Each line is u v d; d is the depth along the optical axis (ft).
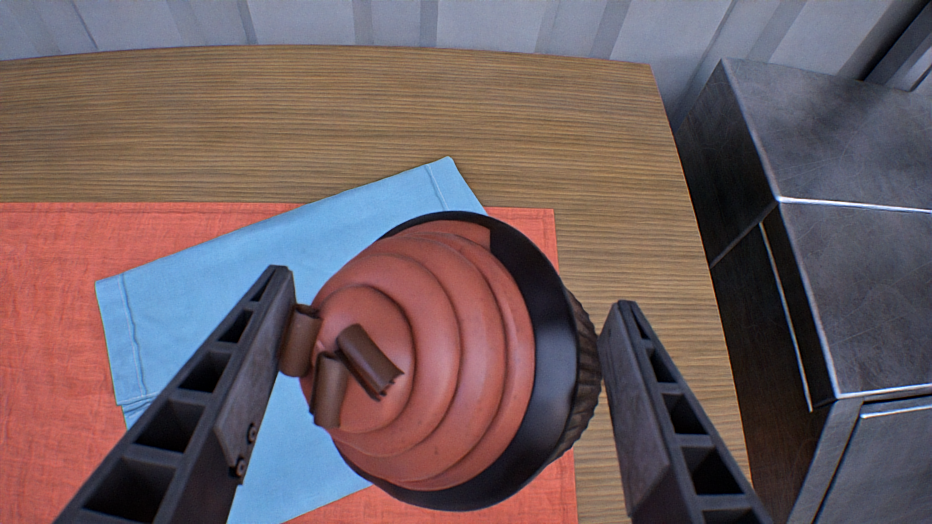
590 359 0.360
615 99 1.498
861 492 1.126
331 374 0.280
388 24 1.721
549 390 0.296
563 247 1.243
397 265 0.299
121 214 1.181
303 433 0.972
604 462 1.014
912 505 1.179
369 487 0.952
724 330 1.498
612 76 1.545
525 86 1.488
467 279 0.295
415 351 0.281
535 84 1.496
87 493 0.182
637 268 1.233
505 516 0.949
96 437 0.934
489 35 1.713
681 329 1.166
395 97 1.426
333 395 0.281
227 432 0.235
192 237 1.169
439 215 0.374
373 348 0.274
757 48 1.773
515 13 1.633
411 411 0.278
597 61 1.572
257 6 1.565
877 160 1.372
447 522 0.934
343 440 0.311
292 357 0.293
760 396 1.297
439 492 0.325
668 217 1.312
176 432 0.242
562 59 1.560
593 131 1.428
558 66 1.543
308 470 0.928
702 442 0.247
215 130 1.326
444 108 1.420
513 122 1.417
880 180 1.333
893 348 1.076
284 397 1.003
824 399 1.051
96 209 1.181
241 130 1.332
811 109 1.440
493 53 1.545
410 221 0.388
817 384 1.079
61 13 1.537
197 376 0.254
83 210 1.176
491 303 0.292
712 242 1.584
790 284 1.200
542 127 1.418
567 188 1.326
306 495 0.899
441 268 0.302
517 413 0.291
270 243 1.157
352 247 1.175
